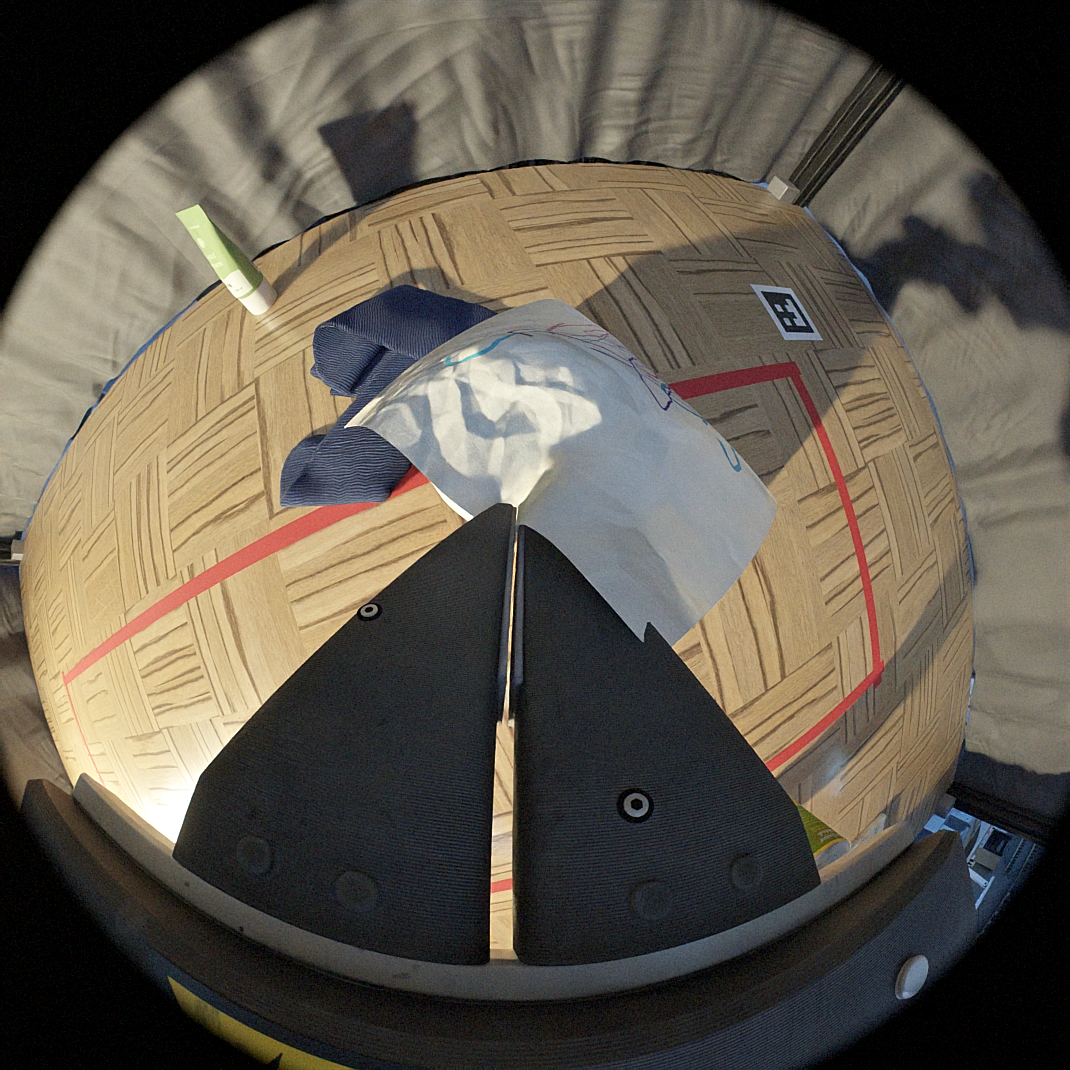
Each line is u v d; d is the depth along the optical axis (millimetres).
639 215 262
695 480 109
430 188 247
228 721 198
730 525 106
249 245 207
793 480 250
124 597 191
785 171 258
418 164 222
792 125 151
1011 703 166
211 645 202
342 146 152
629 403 111
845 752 239
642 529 88
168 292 175
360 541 220
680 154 255
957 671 267
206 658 201
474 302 239
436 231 242
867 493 259
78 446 185
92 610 180
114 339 155
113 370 185
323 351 219
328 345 219
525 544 78
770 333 261
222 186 112
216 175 95
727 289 261
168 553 202
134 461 201
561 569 69
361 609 51
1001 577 219
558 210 254
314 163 157
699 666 232
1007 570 206
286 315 226
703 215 272
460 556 68
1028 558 160
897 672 251
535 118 196
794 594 243
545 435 107
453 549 70
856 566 251
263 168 123
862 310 288
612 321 246
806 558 246
